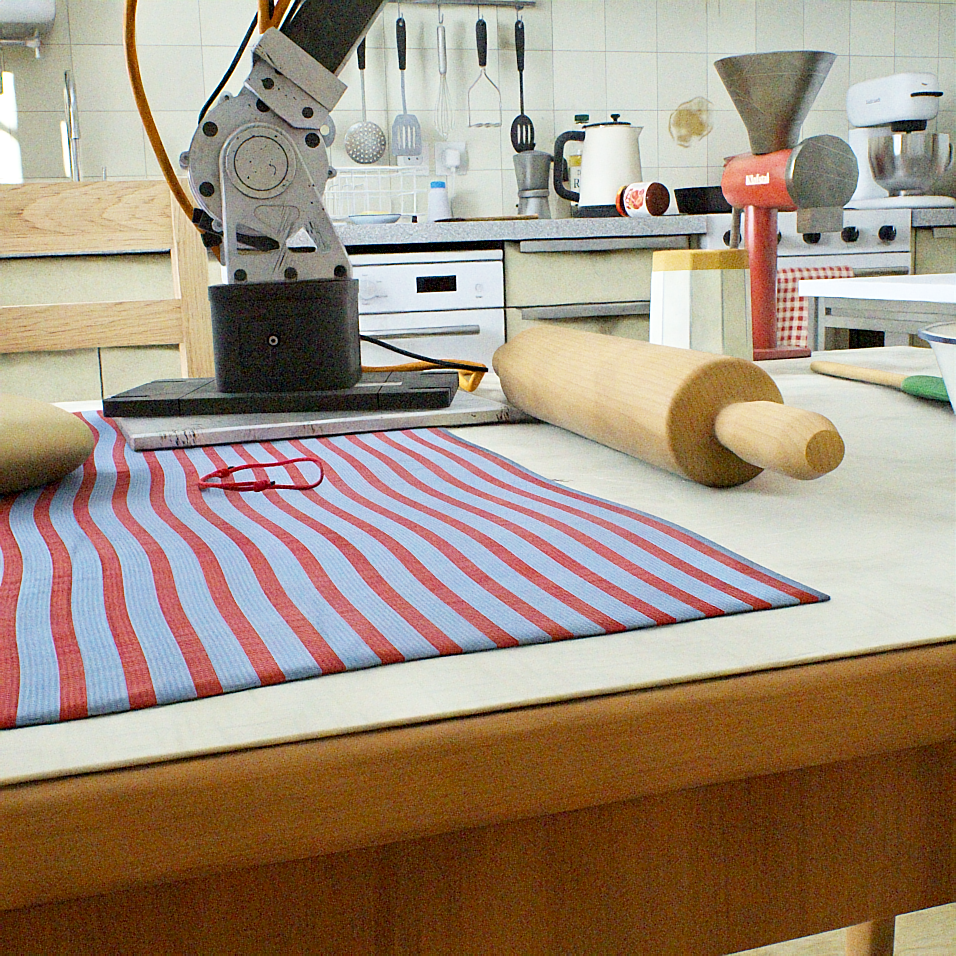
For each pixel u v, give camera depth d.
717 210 2.989
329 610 0.381
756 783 0.403
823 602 0.376
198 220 0.794
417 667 0.331
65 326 1.437
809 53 1.023
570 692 0.309
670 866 0.398
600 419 0.618
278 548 0.464
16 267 2.484
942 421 0.718
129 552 0.465
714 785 0.398
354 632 0.357
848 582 0.396
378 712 0.300
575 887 0.388
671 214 3.493
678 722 0.314
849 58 3.627
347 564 0.437
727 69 1.053
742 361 0.542
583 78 3.387
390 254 2.704
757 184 1.067
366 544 0.465
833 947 1.585
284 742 0.287
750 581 0.396
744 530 0.471
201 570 0.435
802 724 0.326
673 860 0.398
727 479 0.548
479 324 2.788
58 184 1.425
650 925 0.399
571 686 0.313
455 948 0.379
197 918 0.352
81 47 2.987
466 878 0.376
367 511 0.523
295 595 0.400
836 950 1.579
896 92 3.282
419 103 3.260
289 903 0.360
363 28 0.770
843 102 3.643
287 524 0.504
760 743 0.323
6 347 1.416
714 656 0.331
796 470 0.475
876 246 3.061
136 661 0.338
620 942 0.397
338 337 0.787
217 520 0.515
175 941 0.351
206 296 1.478
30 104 2.972
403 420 0.745
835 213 1.019
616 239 2.834
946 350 0.556
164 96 3.063
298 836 0.288
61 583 0.424
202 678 0.323
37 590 0.416
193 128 3.096
